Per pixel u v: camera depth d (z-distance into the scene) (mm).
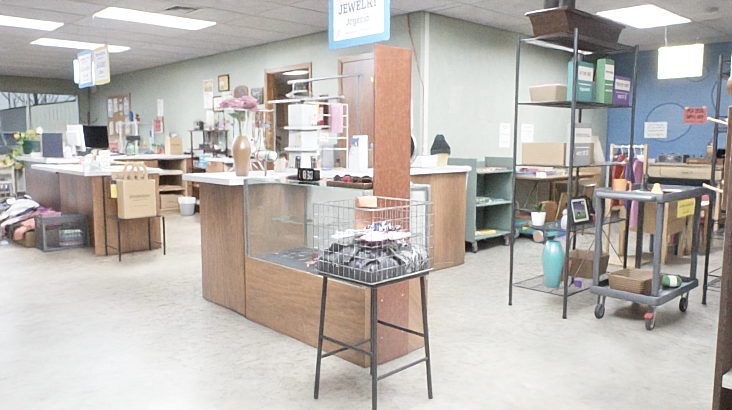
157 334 3480
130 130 11237
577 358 3115
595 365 3019
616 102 4097
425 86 5870
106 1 5403
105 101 12144
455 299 4257
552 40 3925
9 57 9165
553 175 6670
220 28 6708
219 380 2820
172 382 2796
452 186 5233
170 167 9394
